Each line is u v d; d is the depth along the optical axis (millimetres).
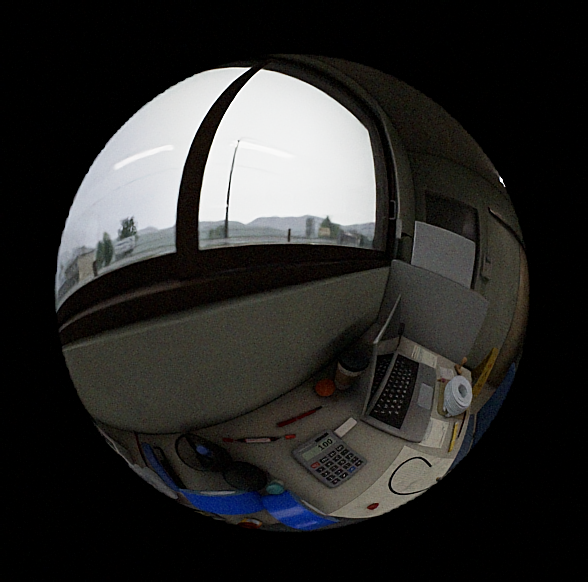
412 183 911
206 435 162
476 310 214
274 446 178
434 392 206
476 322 209
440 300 395
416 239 453
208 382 172
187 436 96
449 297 353
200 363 157
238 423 221
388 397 262
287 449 172
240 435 191
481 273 482
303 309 256
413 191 963
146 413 82
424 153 533
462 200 440
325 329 333
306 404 293
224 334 172
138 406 72
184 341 136
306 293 247
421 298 478
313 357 347
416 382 276
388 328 251
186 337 137
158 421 100
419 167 755
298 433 214
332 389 306
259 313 199
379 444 145
